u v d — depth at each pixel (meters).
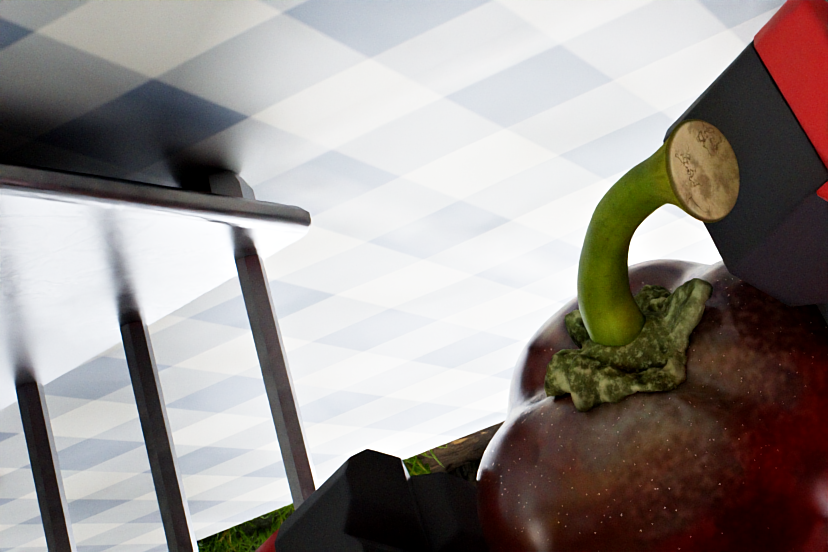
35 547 0.359
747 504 0.105
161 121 0.175
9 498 0.310
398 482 0.125
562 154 0.224
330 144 0.195
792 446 0.107
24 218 0.164
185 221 0.178
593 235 0.102
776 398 0.107
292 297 0.248
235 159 0.190
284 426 0.189
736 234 0.100
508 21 0.178
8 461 0.285
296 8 0.161
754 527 0.105
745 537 0.105
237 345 0.263
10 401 0.219
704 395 0.107
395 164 0.208
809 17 0.102
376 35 0.172
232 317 0.248
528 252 0.262
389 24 0.170
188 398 0.283
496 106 0.200
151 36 0.157
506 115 0.204
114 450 0.300
